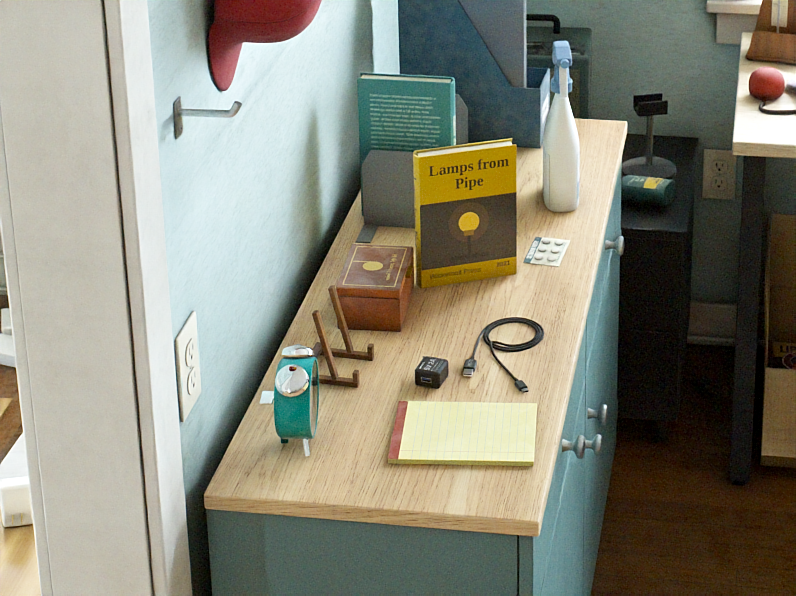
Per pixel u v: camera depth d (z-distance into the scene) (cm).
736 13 369.4
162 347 205.4
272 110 253.4
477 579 219.1
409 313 259.9
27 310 200.1
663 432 362.4
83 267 197.2
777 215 374.0
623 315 348.9
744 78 347.5
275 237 258.2
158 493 206.9
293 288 269.7
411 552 219.0
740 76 348.4
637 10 376.5
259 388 241.3
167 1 206.9
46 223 196.0
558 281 268.8
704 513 341.4
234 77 234.5
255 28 220.4
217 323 232.2
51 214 195.5
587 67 355.3
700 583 322.3
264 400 227.1
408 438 229.3
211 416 231.6
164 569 210.4
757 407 375.2
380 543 219.2
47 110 191.2
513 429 231.3
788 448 345.6
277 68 254.9
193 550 226.7
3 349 389.6
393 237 281.7
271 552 221.7
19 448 357.6
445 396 239.7
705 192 388.0
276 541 221.1
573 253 277.0
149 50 196.3
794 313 380.0
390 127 282.3
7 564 255.3
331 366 241.2
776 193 386.5
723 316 396.4
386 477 222.7
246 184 242.3
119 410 203.0
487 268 269.0
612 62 381.2
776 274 377.8
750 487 349.2
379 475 223.1
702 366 389.9
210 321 229.2
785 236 375.2
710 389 378.2
